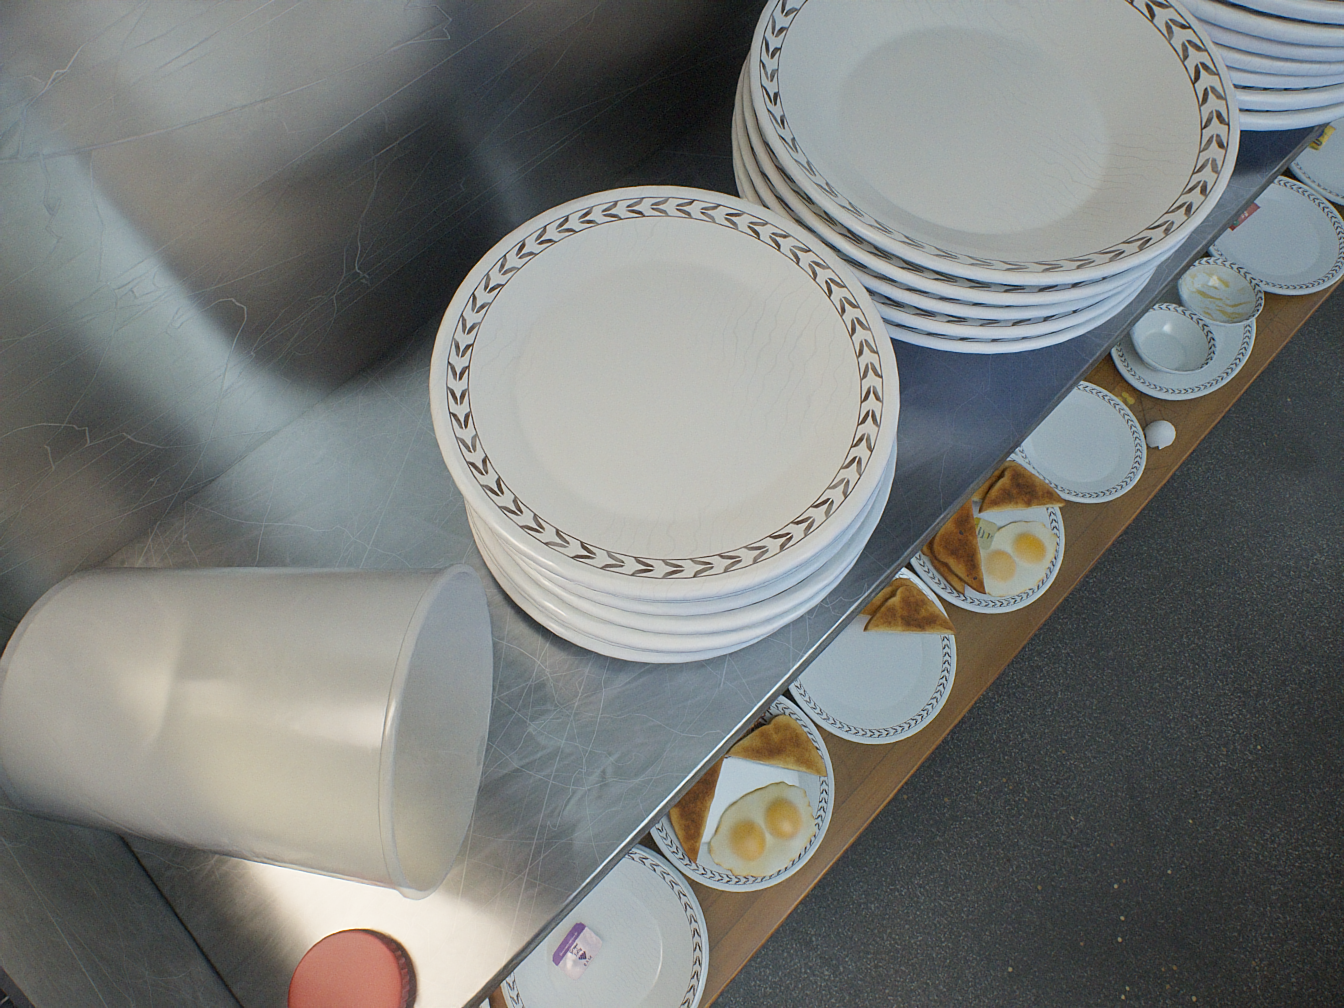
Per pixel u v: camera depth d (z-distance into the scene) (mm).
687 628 330
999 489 1254
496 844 356
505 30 353
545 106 401
